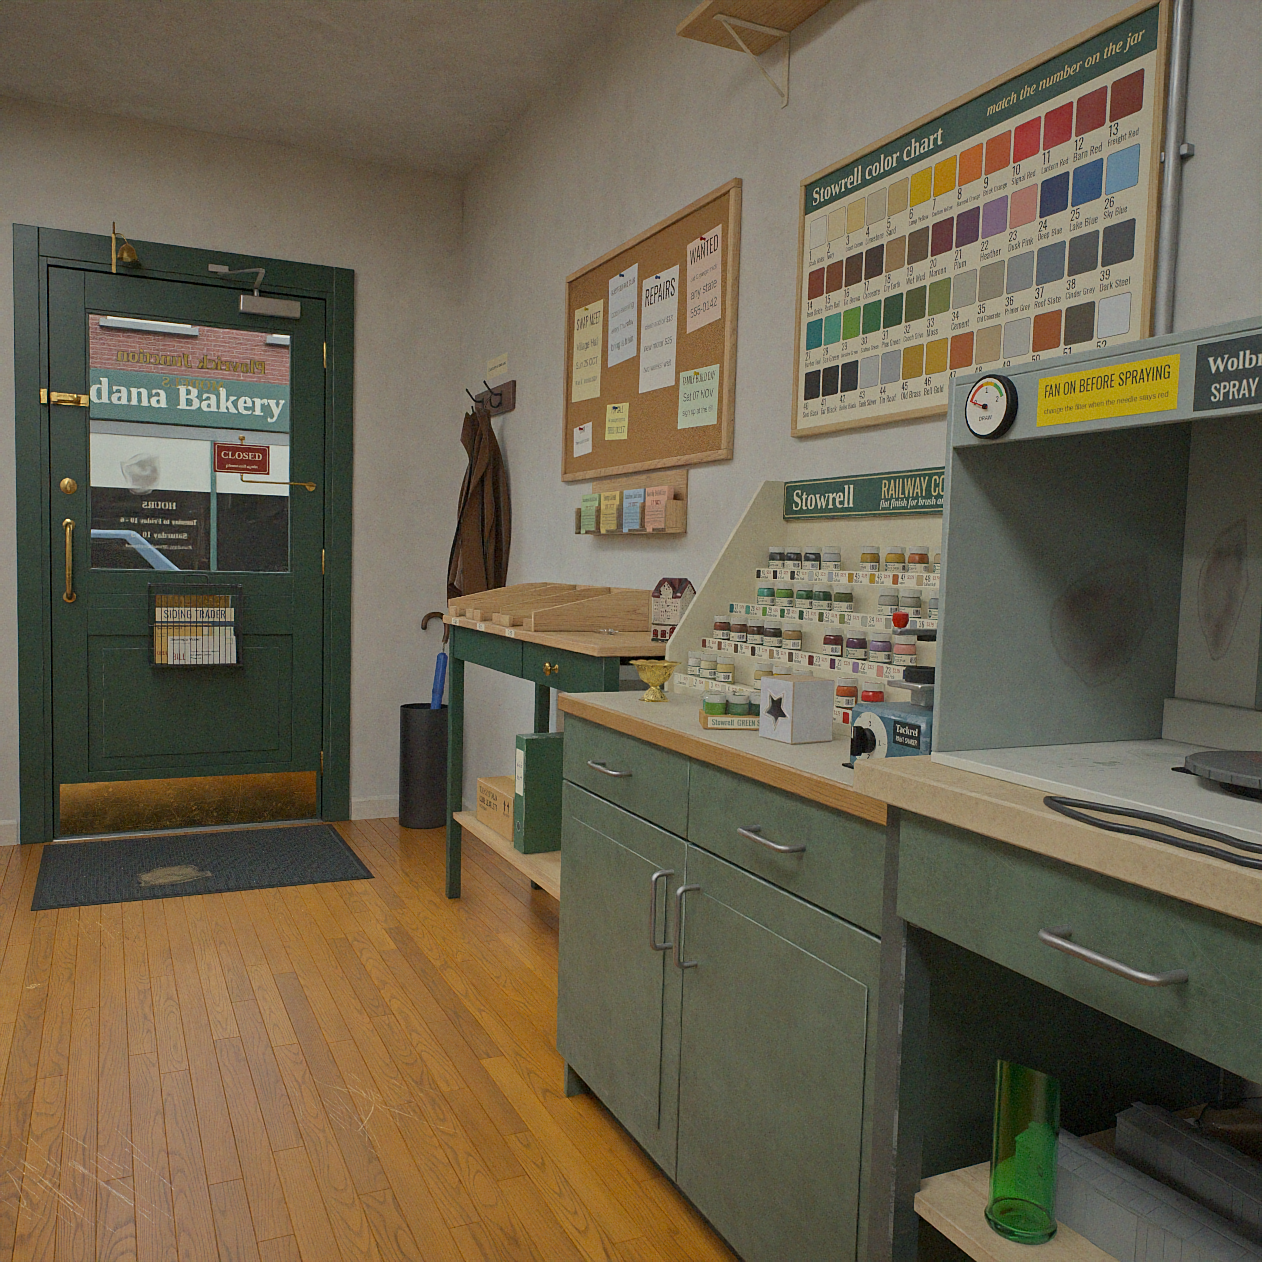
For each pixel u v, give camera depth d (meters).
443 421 4.572
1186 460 1.285
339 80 3.631
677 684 2.240
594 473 3.279
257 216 4.208
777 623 2.071
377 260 4.410
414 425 4.523
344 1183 1.910
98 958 2.925
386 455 4.484
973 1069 1.311
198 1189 1.880
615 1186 1.924
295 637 4.388
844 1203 1.355
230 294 4.190
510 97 3.728
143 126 4.020
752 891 1.550
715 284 2.641
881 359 2.079
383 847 4.115
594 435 3.303
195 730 4.262
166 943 3.050
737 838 1.586
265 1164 1.963
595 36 3.278
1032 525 1.192
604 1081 2.018
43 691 4.010
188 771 4.257
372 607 4.507
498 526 4.074
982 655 1.176
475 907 3.439
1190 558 1.285
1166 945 0.845
